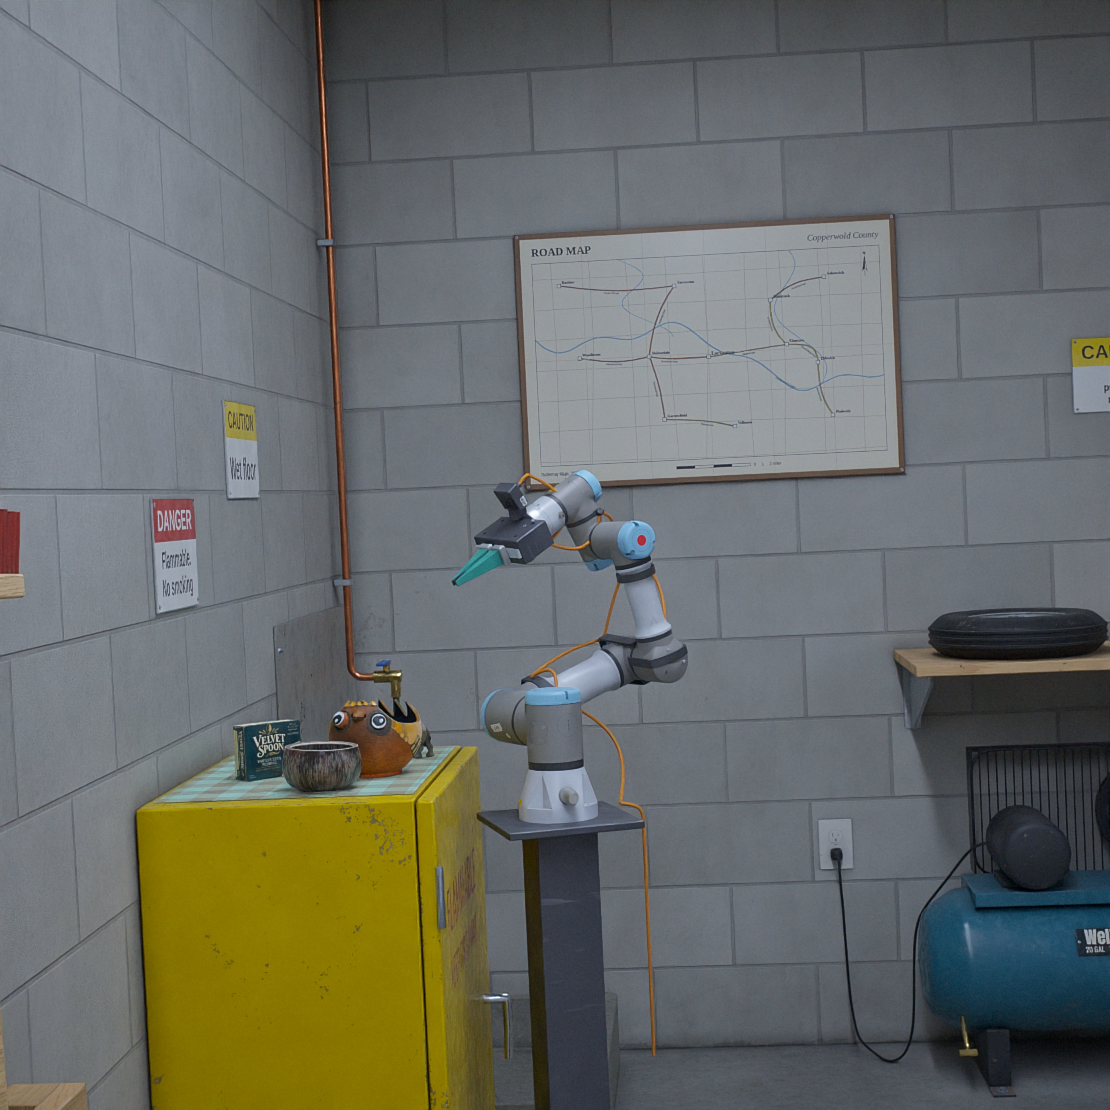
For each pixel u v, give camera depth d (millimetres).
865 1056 4537
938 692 4596
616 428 4616
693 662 4636
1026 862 4211
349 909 2764
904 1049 4579
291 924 2771
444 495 4664
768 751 4630
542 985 2986
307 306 4275
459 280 4643
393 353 4661
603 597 4646
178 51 3238
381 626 4687
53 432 2505
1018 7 4527
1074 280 4540
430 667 4682
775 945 4646
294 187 4187
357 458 4676
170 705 3009
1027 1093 4210
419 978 2760
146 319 2969
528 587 4658
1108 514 4553
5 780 2275
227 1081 2786
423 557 4673
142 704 2856
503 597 4663
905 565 4591
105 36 2818
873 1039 4637
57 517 2506
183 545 3112
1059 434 4555
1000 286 4553
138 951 2781
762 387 4588
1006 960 4189
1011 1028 4263
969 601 4584
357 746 2877
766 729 4629
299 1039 2776
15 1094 2080
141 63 3005
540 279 4617
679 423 4605
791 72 4570
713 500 4619
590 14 4599
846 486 4595
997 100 4538
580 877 2988
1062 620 4174
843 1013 4640
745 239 4578
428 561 4673
